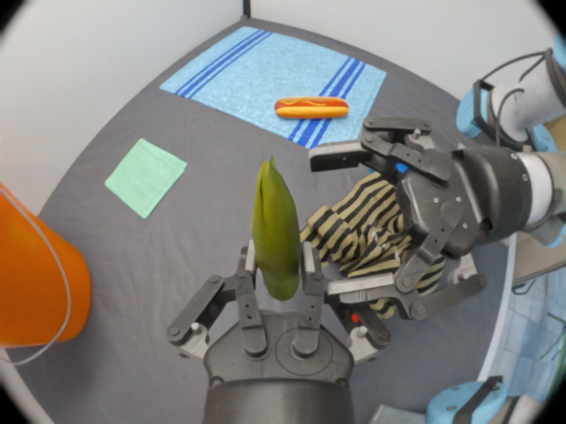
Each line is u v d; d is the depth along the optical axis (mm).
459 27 384
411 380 282
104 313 304
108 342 285
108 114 453
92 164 415
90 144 437
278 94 494
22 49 166
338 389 86
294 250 169
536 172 115
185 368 285
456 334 310
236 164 422
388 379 285
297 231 162
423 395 269
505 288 342
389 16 478
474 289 114
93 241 351
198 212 383
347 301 132
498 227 119
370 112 493
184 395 266
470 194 138
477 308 327
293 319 139
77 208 374
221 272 347
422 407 259
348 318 150
